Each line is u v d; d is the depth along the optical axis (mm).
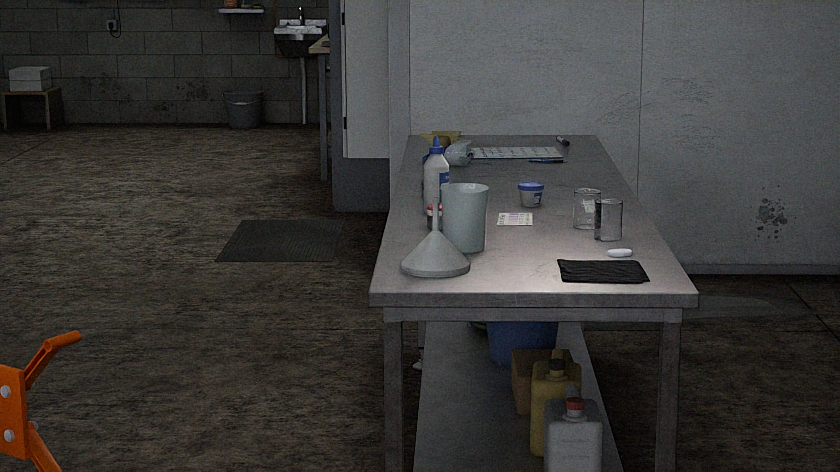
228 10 11163
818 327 5583
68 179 8988
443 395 4062
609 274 2911
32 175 9141
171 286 6272
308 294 6124
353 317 5757
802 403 4691
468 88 6294
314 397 4773
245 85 11494
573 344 4555
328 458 4222
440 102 6313
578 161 4355
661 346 2846
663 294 2780
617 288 2815
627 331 5539
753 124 6294
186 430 4464
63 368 5102
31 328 5618
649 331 5538
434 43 6250
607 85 6272
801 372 5019
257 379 4968
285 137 10769
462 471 3491
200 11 11360
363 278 6401
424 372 4273
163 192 8527
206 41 11417
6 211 7969
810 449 4277
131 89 11530
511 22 6218
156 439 4386
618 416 4574
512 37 6233
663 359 2844
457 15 6218
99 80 11521
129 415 4604
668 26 6201
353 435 4413
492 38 6237
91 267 6633
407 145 4693
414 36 6245
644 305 2787
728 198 6378
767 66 6230
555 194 3815
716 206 6389
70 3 11377
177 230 7444
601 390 4833
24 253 6928
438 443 3682
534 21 6214
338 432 4440
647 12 6189
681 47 6221
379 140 6666
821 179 6344
